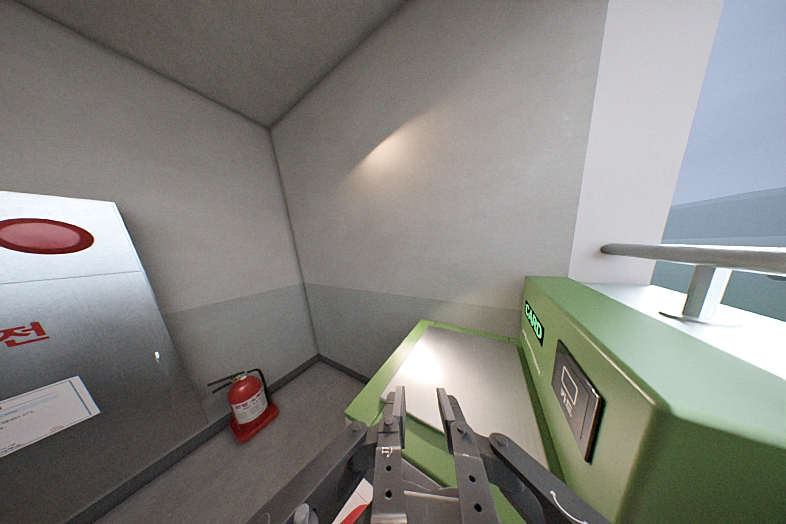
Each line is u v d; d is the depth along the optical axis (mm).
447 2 507
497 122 511
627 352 163
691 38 332
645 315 232
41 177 549
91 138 616
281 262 1198
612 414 153
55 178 567
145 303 616
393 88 645
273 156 1133
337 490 78
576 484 205
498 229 573
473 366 444
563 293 339
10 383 444
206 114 862
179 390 692
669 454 114
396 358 511
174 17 565
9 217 442
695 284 257
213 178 891
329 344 1351
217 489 712
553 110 447
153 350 634
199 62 701
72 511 517
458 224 636
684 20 332
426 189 668
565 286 384
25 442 460
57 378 493
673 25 338
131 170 687
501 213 559
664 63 352
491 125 520
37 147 543
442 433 298
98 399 546
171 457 798
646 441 122
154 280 742
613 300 290
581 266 489
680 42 339
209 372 900
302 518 58
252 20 584
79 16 550
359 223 891
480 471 67
